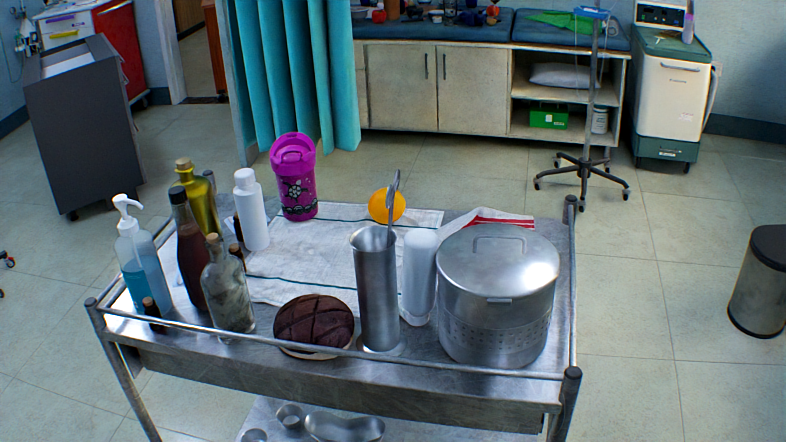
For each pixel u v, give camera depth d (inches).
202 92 175.08
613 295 87.20
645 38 109.84
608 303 85.77
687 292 86.20
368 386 31.50
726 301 83.46
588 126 106.83
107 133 107.97
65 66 116.17
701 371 72.24
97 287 95.11
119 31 147.97
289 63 99.85
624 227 102.33
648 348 77.14
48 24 139.30
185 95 172.14
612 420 67.52
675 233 99.85
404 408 34.78
